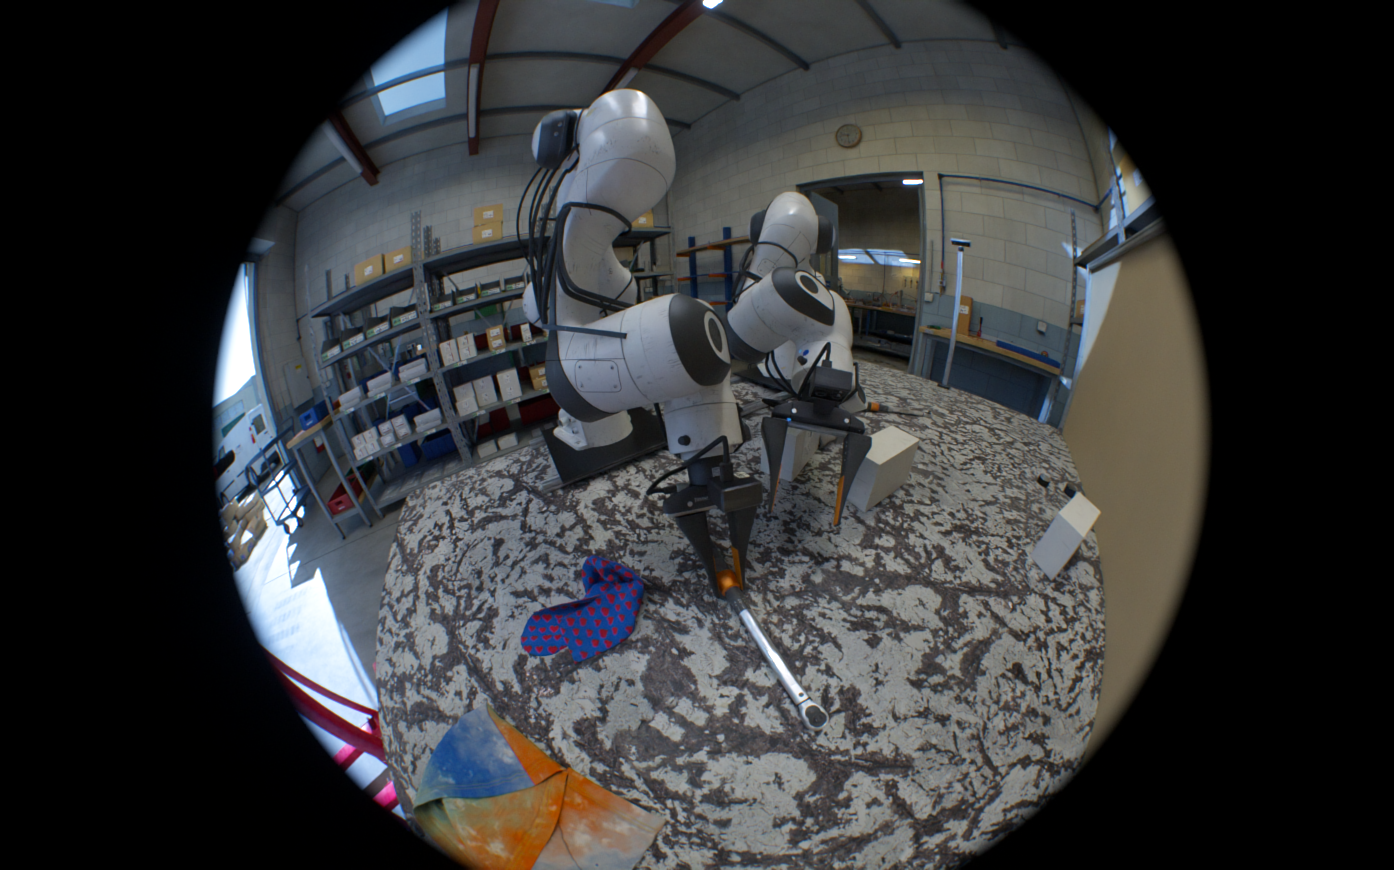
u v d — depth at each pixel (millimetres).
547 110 1871
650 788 127
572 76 1397
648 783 132
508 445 1953
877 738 150
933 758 104
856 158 1870
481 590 311
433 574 312
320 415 739
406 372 1230
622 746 166
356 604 594
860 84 1273
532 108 1732
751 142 2609
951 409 823
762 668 248
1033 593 220
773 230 444
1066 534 208
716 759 159
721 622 304
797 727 182
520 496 517
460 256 1334
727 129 2731
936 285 1919
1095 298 322
